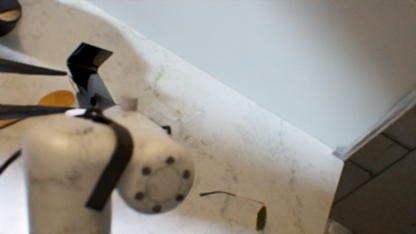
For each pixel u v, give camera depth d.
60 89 0.925
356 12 0.787
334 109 0.980
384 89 0.880
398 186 1.378
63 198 0.324
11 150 0.815
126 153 0.343
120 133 0.348
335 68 0.898
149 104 0.977
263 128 1.044
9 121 0.833
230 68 1.036
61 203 0.325
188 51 1.059
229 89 1.080
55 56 0.969
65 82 0.939
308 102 1.001
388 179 1.376
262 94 1.050
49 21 1.020
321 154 1.056
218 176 0.928
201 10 0.948
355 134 1.006
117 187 0.358
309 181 0.998
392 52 0.811
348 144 1.040
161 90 1.010
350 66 0.877
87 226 0.341
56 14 1.039
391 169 1.337
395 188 1.391
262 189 0.945
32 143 0.319
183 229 0.837
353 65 0.872
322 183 1.007
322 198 0.983
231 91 1.079
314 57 0.902
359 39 0.824
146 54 1.058
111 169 0.338
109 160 0.336
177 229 0.833
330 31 0.840
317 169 1.025
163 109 0.981
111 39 1.049
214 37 0.988
